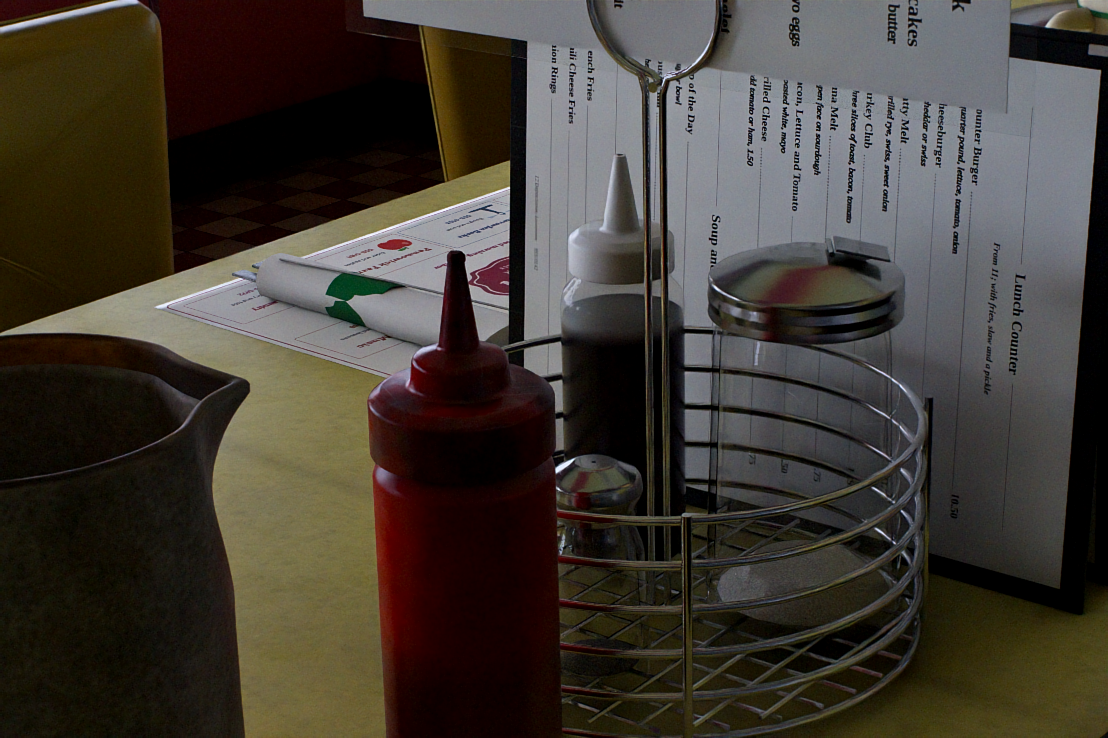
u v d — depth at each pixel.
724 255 1.092
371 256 1.485
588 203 1.132
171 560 0.688
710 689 0.972
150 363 0.751
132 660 0.686
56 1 4.595
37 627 0.670
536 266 1.159
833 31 0.888
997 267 1.010
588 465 0.930
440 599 0.823
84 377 0.763
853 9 0.880
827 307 0.933
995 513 1.037
